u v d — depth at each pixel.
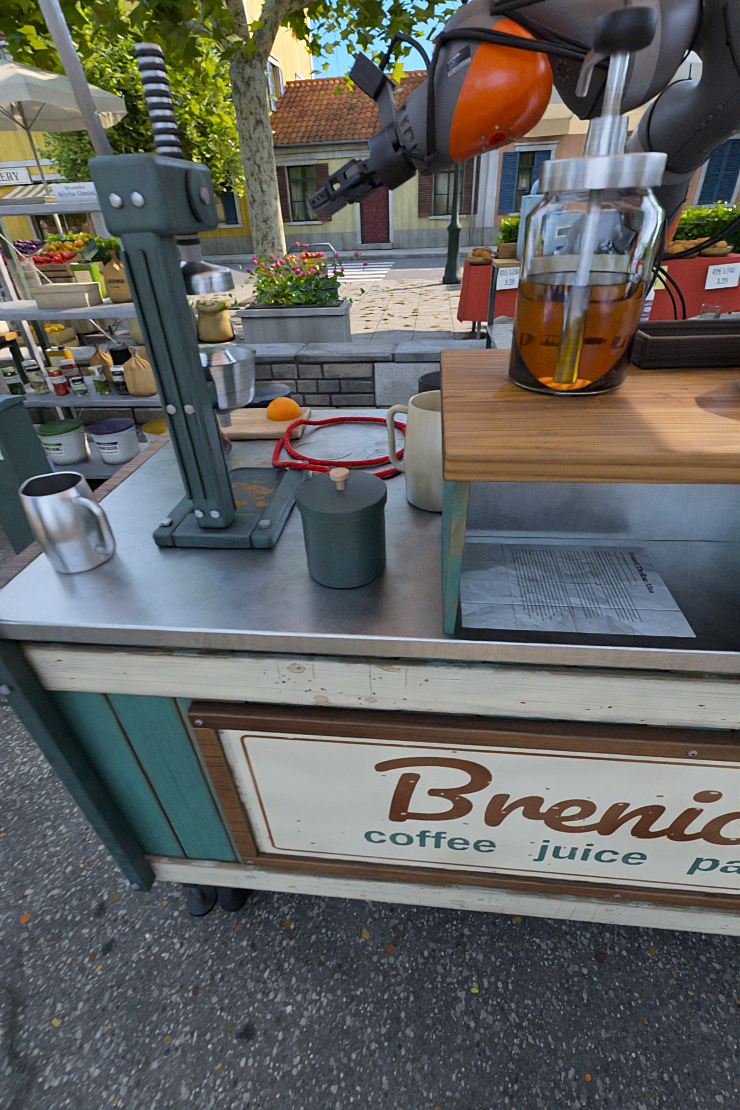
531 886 0.828
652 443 0.336
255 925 1.121
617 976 1.024
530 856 0.792
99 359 2.695
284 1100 0.899
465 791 0.710
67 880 1.213
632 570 0.618
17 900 1.181
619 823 0.716
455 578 0.464
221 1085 0.917
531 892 0.878
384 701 0.623
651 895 0.805
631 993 1.002
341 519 0.550
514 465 0.340
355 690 0.616
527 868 0.815
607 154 0.356
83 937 1.115
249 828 0.828
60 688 0.673
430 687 0.600
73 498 0.614
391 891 0.916
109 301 2.547
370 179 0.797
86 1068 0.942
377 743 0.668
